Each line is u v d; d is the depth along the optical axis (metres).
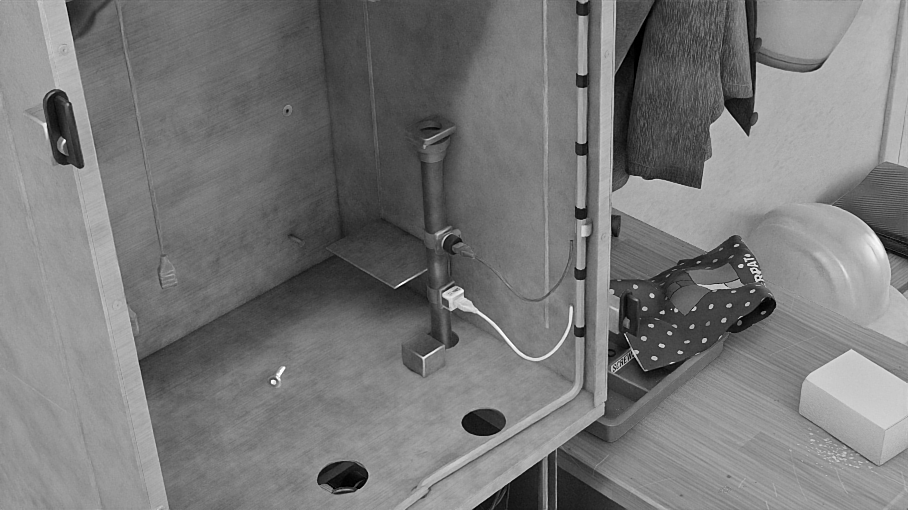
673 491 1.322
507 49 1.077
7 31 0.706
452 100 1.152
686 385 1.447
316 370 1.221
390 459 1.125
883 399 1.346
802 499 1.306
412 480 1.104
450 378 1.204
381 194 1.283
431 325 1.237
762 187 2.193
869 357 1.472
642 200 1.970
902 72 2.354
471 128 1.149
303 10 1.221
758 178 2.174
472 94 1.130
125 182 1.158
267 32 1.202
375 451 1.133
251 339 1.260
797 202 2.293
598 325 1.121
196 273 1.250
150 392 1.205
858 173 2.408
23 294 0.847
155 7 1.113
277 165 1.269
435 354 1.203
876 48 2.283
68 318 0.810
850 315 2.020
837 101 2.258
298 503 1.088
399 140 1.228
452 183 1.199
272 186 1.274
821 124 2.250
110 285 0.763
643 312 1.509
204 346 1.255
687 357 1.439
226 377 1.218
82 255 0.756
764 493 1.315
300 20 1.223
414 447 1.135
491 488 1.103
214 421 1.171
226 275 1.276
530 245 1.158
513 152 1.124
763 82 2.077
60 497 0.962
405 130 1.129
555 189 1.105
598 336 1.127
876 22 2.250
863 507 1.295
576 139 1.045
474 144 1.155
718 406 1.418
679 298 1.492
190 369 1.229
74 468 0.914
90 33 1.081
